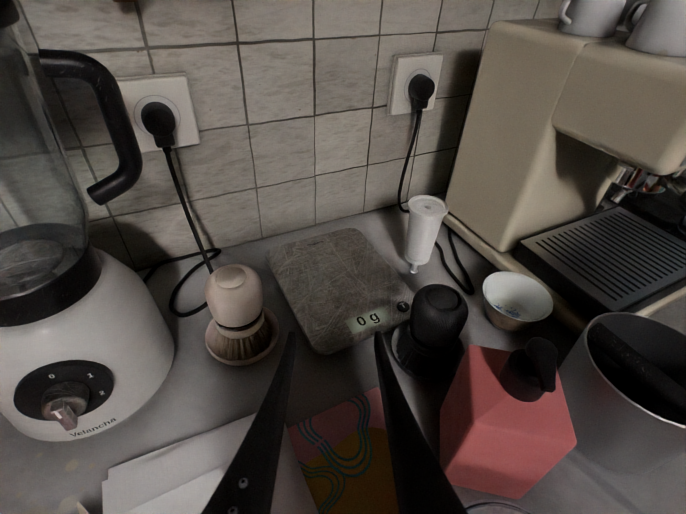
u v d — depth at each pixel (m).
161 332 0.420
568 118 0.429
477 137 0.558
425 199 0.537
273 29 0.461
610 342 0.384
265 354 0.454
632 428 0.334
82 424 0.363
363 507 0.347
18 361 0.308
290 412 0.416
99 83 0.269
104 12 0.382
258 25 0.451
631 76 0.364
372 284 0.548
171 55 0.429
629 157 0.385
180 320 0.506
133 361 0.372
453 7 0.551
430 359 0.437
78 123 0.428
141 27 0.402
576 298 0.498
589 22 0.416
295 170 0.596
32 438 0.383
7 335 0.303
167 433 0.393
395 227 0.689
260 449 0.128
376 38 0.527
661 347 0.403
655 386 0.352
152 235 0.552
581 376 0.368
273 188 0.598
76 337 0.324
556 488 0.369
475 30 0.591
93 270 0.343
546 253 0.542
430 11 0.539
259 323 0.445
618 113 0.382
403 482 0.118
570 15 0.427
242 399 0.425
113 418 0.379
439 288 0.418
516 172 0.512
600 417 0.355
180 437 0.390
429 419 0.417
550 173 0.504
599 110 0.398
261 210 0.612
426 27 0.551
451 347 0.429
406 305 0.517
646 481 0.378
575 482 0.374
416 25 0.542
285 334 0.496
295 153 0.578
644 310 0.511
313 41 0.491
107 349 0.343
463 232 0.642
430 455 0.127
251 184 0.575
